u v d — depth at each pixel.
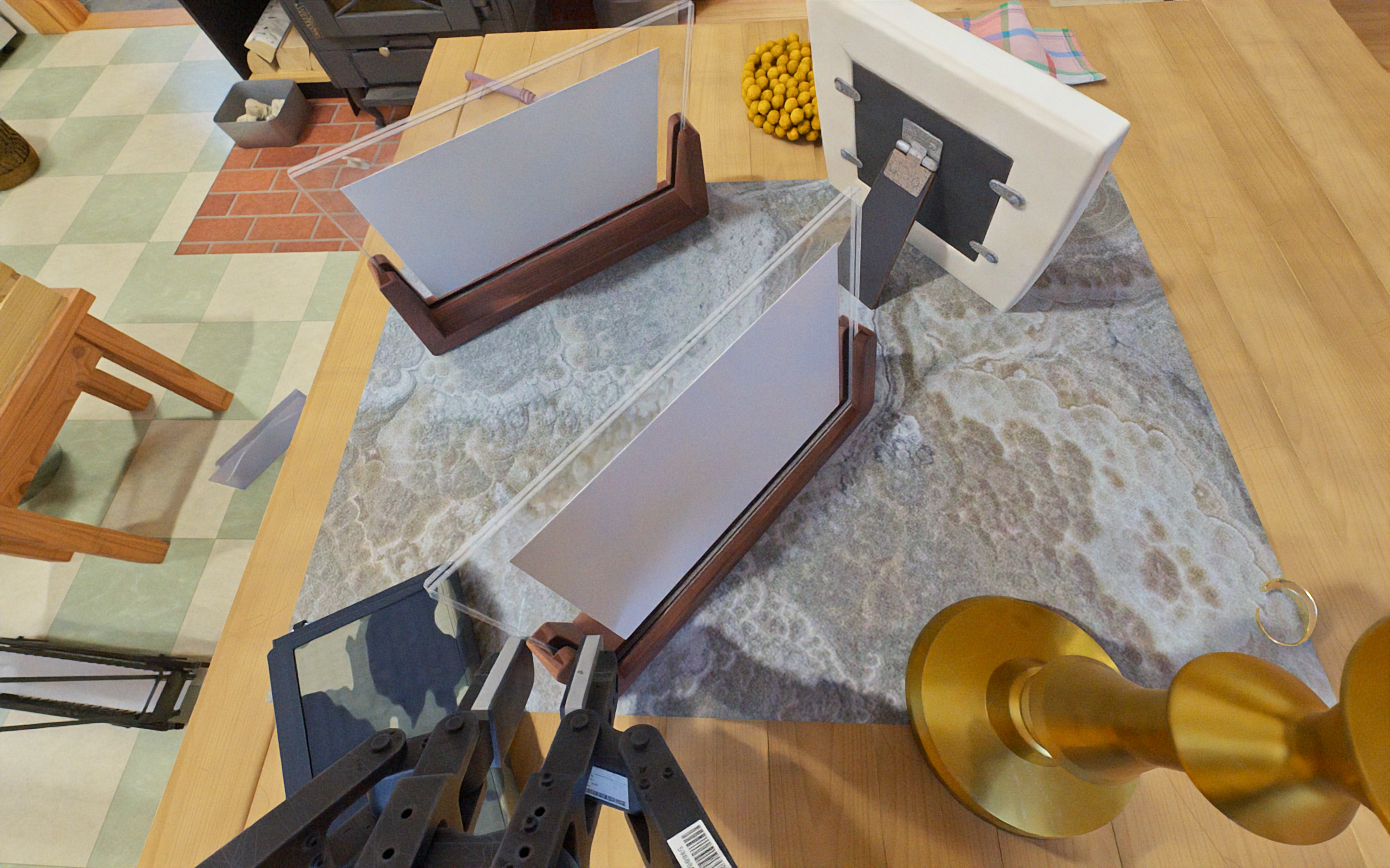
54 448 1.341
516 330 0.316
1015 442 0.269
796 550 0.253
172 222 1.684
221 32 1.748
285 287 1.544
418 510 0.273
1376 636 0.086
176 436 1.357
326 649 0.228
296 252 1.599
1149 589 0.237
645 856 0.136
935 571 0.246
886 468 0.267
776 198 0.348
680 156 0.309
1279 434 0.265
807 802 0.214
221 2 1.748
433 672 0.223
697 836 0.121
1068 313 0.299
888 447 0.272
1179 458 0.261
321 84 1.853
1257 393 0.274
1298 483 0.254
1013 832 0.202
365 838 0.142
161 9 2.210
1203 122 0.356
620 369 0.301
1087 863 0.201
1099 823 0.194
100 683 1.093
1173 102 0.365
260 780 0.228
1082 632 0.220
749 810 0.214
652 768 0.138
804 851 0.207
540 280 0.318
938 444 0.271
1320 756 0.100
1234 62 0.378
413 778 0.132
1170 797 0.207
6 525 0.954
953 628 0.223
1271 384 0.276
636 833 0.141
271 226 1.651
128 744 1.067
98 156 1.842
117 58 2.086
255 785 0.229
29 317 0.978
